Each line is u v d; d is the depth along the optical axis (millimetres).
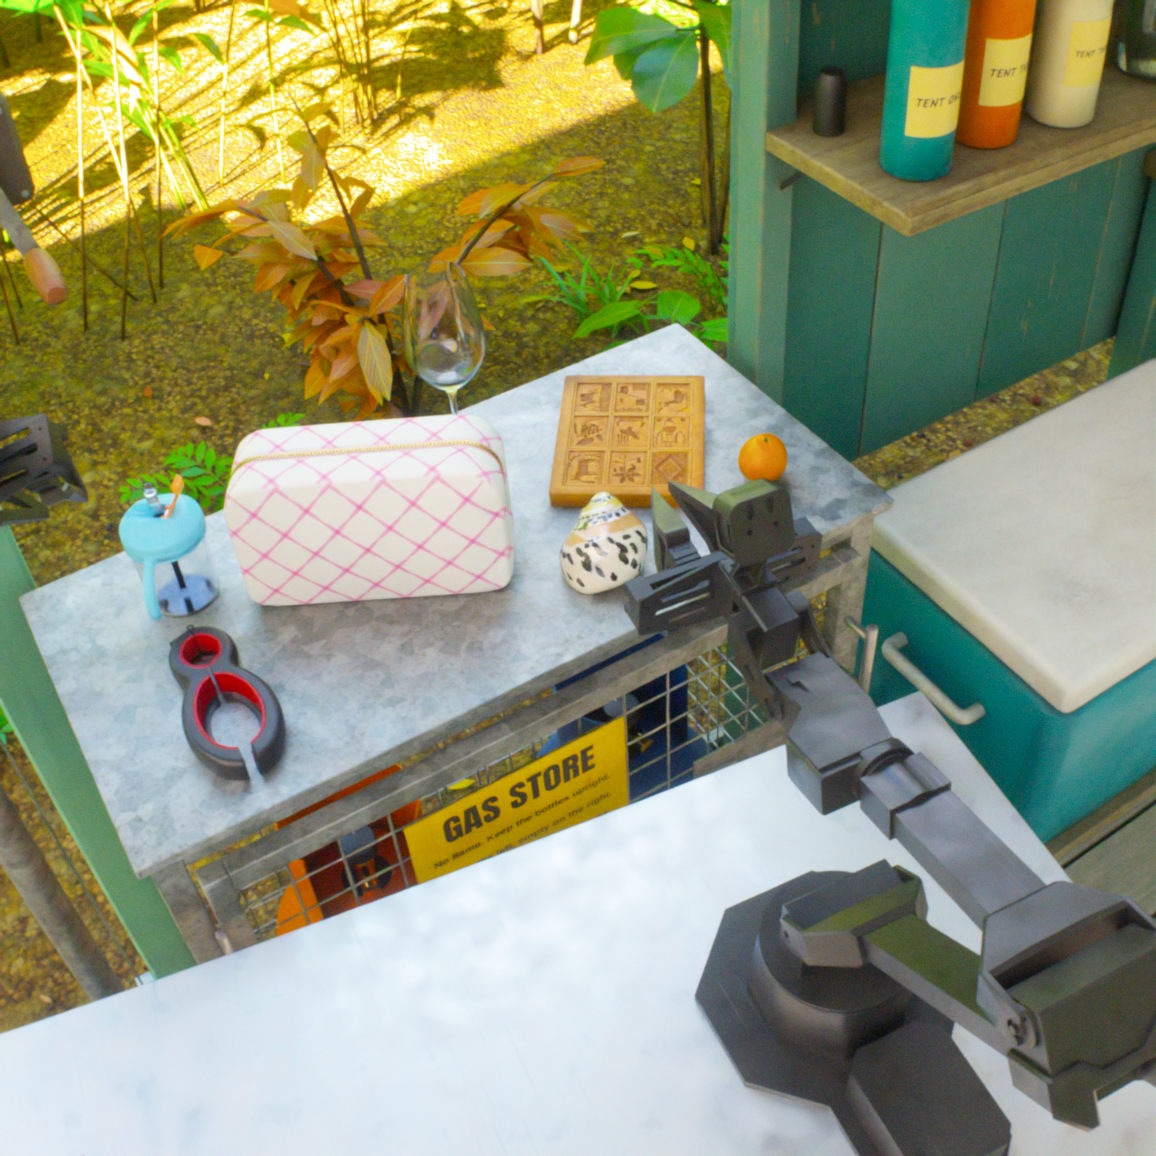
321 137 2821
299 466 1199
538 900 1150
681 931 1119
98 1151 1000
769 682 918
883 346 1769
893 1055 971
